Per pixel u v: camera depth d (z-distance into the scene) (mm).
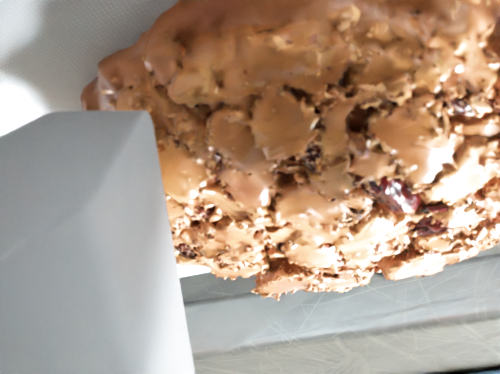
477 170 118
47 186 85
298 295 269
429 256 142
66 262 81
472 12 106
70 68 130
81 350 87
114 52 127
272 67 106
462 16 106
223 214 131
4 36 123
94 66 130
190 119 114
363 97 108
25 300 77
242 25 109
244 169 116
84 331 87
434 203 130
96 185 85
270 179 121
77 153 92
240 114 110
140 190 101
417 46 106
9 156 92
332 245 135
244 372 287
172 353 120
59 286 81
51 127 99
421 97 108
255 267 148
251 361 276
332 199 122
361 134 113
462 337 262
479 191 127
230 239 135
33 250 76
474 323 250
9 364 77
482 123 114
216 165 123
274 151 112
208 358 272
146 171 104
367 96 107
